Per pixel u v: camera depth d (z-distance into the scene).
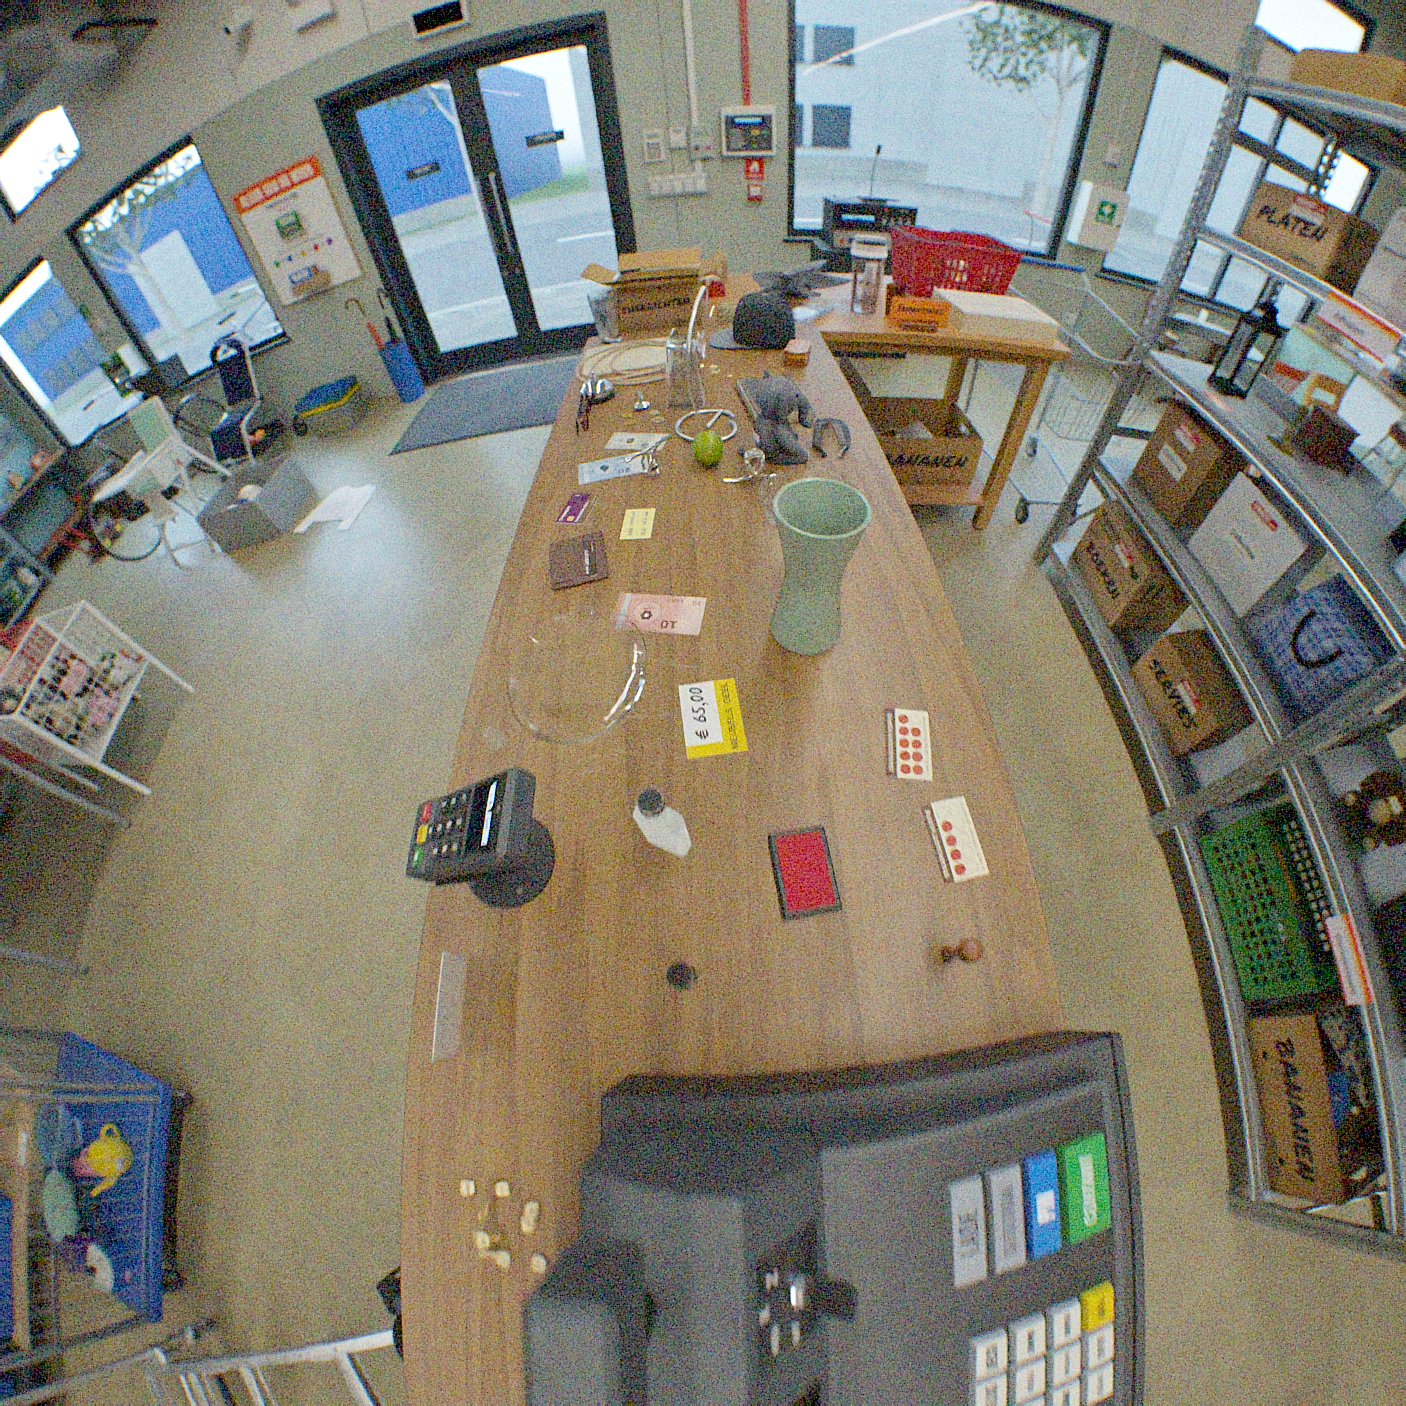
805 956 0.460
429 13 1.300
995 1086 0.299
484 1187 0.348
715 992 0.448
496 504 2.393
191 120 1.348
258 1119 0.991
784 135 2.122
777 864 0.503
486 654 0.685
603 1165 0.229
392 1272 0.714
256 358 2.922
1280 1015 0.764
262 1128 0.977
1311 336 2.213
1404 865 0.621
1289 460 0.793
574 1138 0.377
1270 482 0.804
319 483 2.801
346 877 1.424
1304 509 0.726
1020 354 1.345
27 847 1.468
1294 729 0.858
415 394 3.273
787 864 0.501
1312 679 0.801
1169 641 1.285
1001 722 1.576
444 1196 0.340
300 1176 0.914
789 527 0.486
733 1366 0.137
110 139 1.173
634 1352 0.104
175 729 1.802
